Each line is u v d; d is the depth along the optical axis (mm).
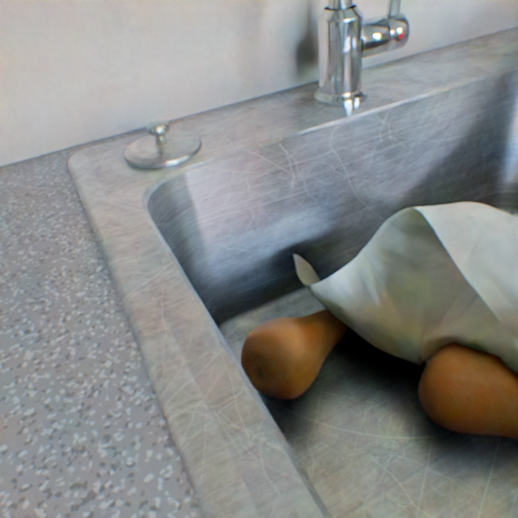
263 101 486
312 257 494
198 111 492
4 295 280
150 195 363
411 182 507
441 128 490
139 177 380
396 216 399
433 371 343
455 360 336
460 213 363
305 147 427
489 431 338
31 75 408
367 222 506
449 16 572
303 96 490
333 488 340
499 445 353
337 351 440
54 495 179
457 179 538
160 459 187
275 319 391
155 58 446
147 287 268
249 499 168
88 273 289
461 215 362
